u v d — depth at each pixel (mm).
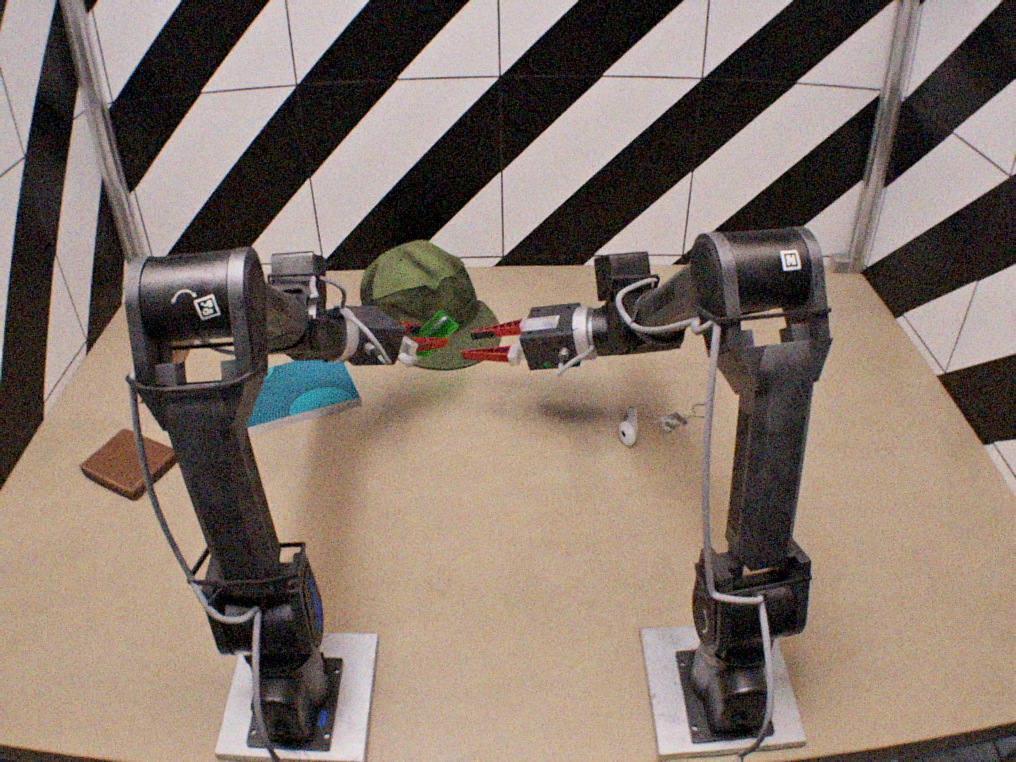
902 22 1055
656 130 1209
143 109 1167
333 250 1339
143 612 775
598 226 1317
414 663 732
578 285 1307
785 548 570
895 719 654
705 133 1211
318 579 817
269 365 1136
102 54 1105
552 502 905
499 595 798
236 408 481
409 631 763
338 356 874
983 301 952
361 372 1118
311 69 1141
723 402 1048
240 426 504
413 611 783
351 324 865
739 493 562
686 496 908
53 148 1047
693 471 941
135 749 645
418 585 810
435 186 1269
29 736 645
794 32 1103
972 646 710
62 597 786
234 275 471
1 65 893
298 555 603
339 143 1218
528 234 1325
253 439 1002
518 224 1313
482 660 735
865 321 1210
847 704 673
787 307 545
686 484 924
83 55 1076
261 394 1055
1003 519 849
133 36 1091
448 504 906
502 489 924
